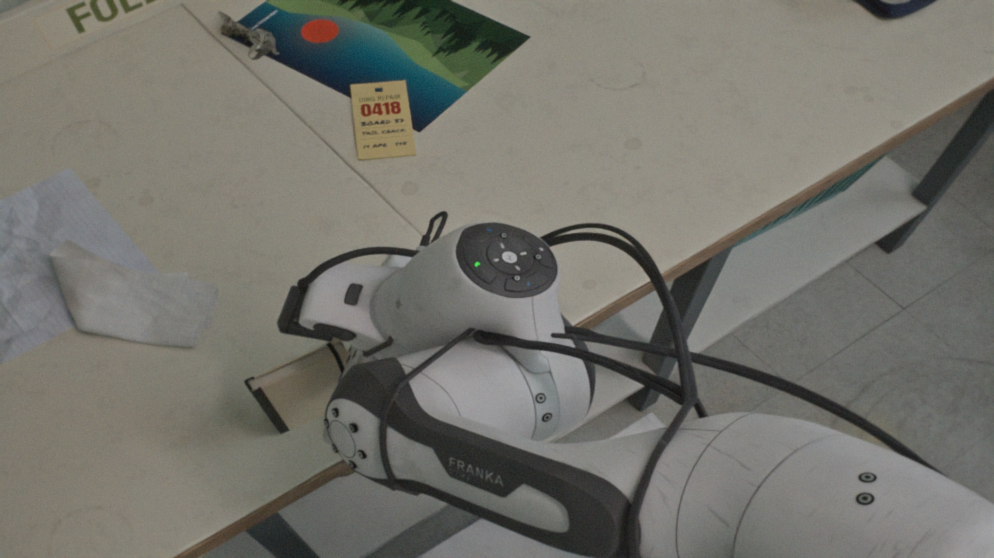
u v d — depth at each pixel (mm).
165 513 997
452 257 705
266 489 1009
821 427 559
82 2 1236
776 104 1247
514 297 700
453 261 703
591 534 563
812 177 1193
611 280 1125
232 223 1163
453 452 625
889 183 1990
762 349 2052
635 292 1119
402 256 918
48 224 1164
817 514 494
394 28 1310
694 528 540
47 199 1181
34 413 1049
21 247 1148
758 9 1326
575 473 569
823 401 676
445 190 1185
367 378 685
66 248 1144
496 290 696
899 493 486
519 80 1266
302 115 1240
